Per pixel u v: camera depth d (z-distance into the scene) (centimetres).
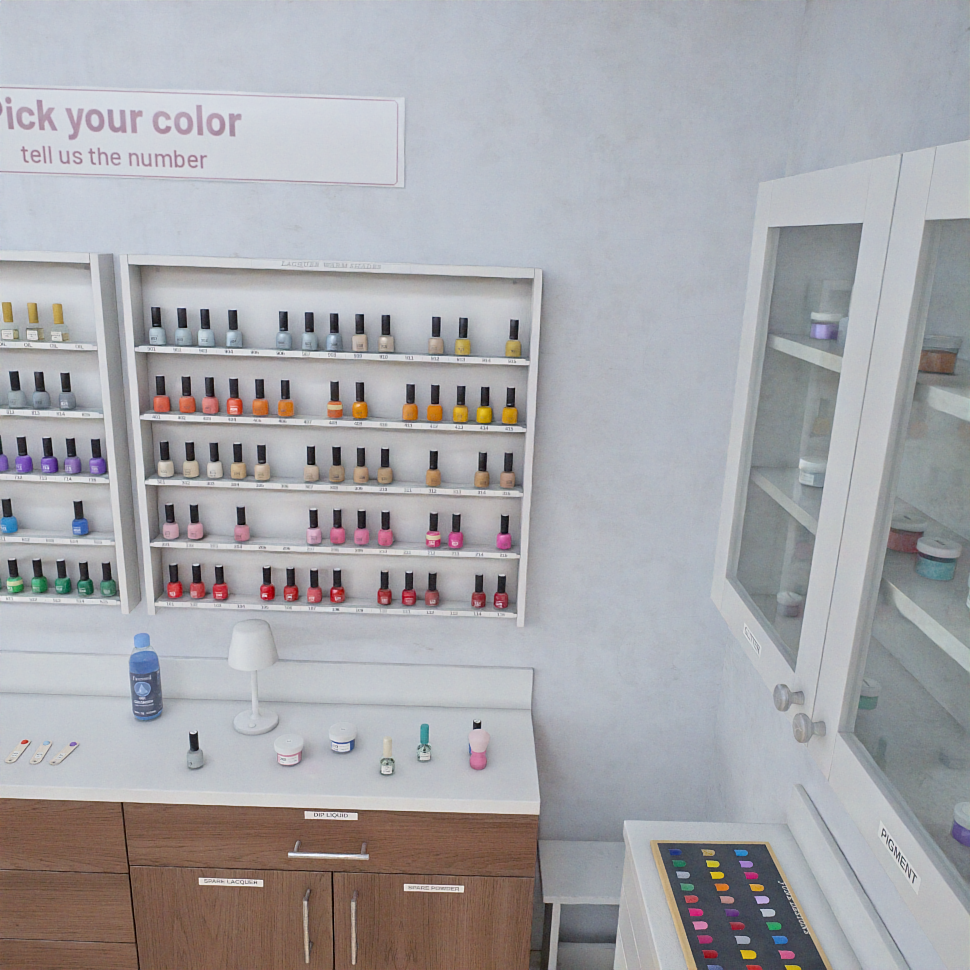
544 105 160.8
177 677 192.3
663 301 171.1
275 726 183.9
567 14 156.5
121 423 174.9
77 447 177.8
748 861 136.7
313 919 171.3
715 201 165.8
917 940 107.4
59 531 182.0
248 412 175.9
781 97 160.5
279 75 159.2
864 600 83.1
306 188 164.9
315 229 167.0
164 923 171.5
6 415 175.9
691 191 165.2
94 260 161.5
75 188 164.7
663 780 202.3
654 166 163.9
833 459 90.2
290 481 176.7
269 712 187.2
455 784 167.1
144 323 170.7
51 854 166.8
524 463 174.2
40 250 167.9
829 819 134.8
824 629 91.0
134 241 167.5
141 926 171.7
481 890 169.4
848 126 136.1
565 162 163.7
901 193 77.2
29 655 190.7
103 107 160.4
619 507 183.2
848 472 86.5
